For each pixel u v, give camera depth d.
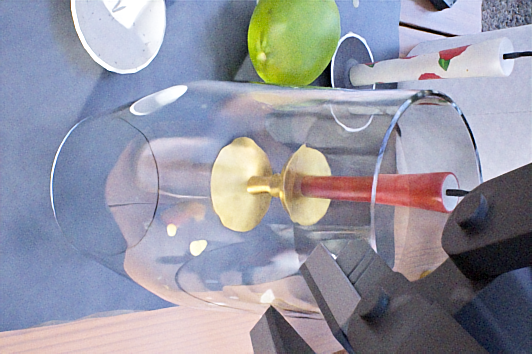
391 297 0.095
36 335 0.339
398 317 0.090
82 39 0.326
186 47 0.388
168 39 0.380
